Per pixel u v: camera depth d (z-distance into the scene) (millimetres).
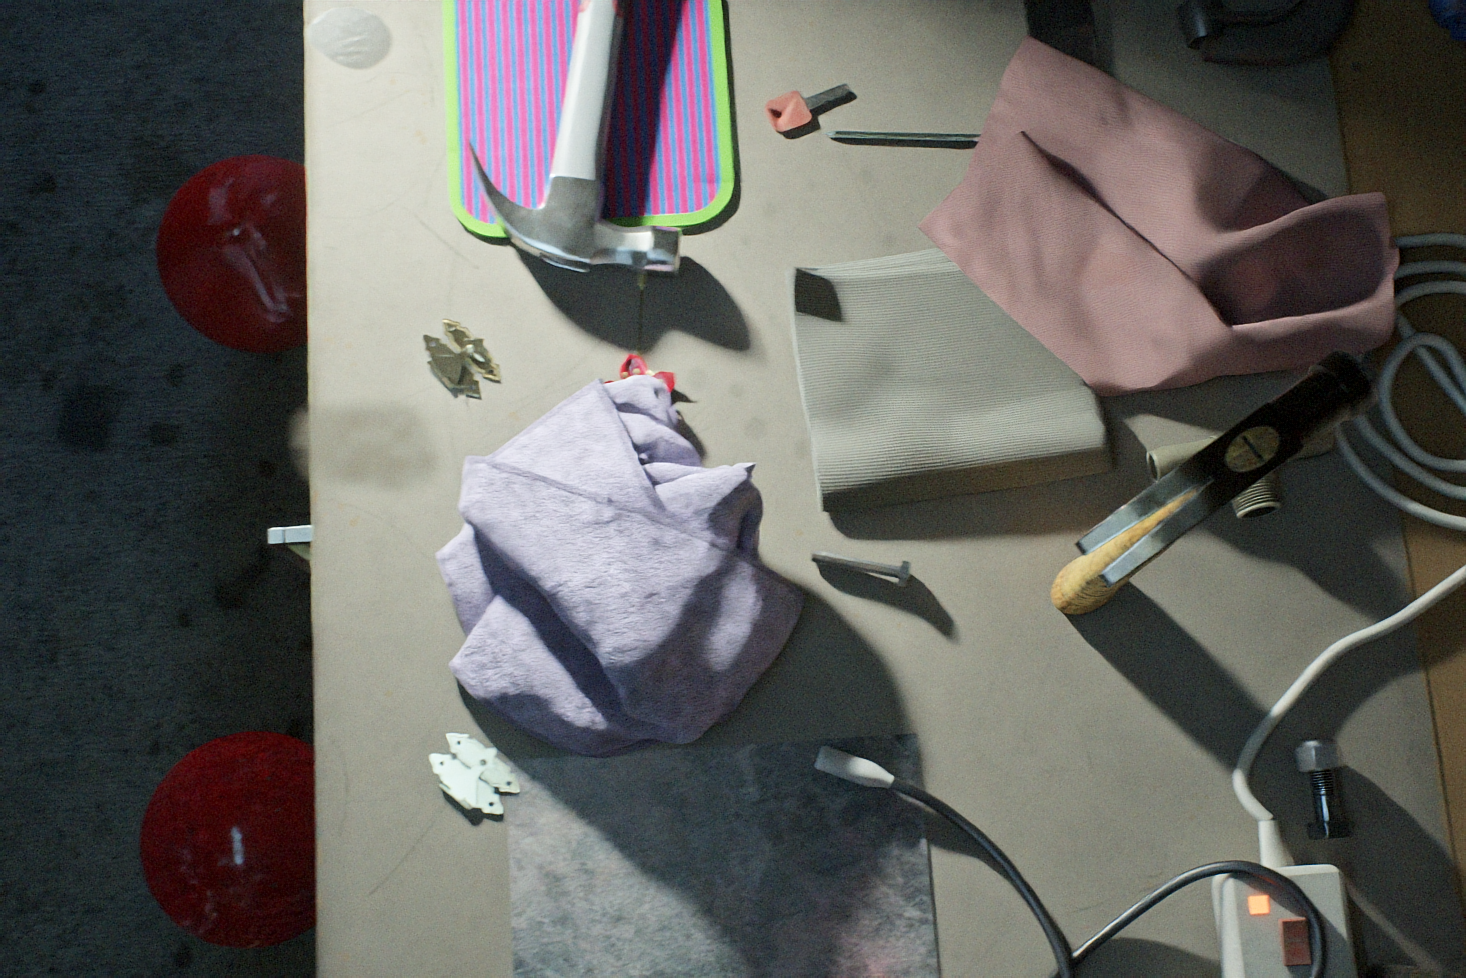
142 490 1972
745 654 947
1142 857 965
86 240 2039
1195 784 974
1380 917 959
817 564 1000
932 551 1003
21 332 2013
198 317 1863
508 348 1027
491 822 965
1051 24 1072
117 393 1998
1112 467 1004
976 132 1061
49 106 2076
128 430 1988
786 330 1032
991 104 1066
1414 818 971
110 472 1977
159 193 2053
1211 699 985
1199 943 955
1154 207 1034
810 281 1022
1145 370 1016
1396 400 1027
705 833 964
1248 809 958
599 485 960
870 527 1005
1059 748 978
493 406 1019
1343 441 1012
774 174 1054
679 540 949
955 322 1028
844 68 1070
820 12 1078
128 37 2098
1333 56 1076
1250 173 1032
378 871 959
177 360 2007
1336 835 946
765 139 1059
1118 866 964
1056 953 940
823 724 980
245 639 1935
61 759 1904
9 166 2059
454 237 1042
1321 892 932
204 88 2084
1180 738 980
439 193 1049
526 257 1040
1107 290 1024
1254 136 1063
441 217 1045
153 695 1920
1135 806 971
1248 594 999
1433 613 998
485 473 968
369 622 990
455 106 1058
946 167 1056
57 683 1922
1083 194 1037
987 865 963
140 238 2040
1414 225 1052
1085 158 1053
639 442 977
